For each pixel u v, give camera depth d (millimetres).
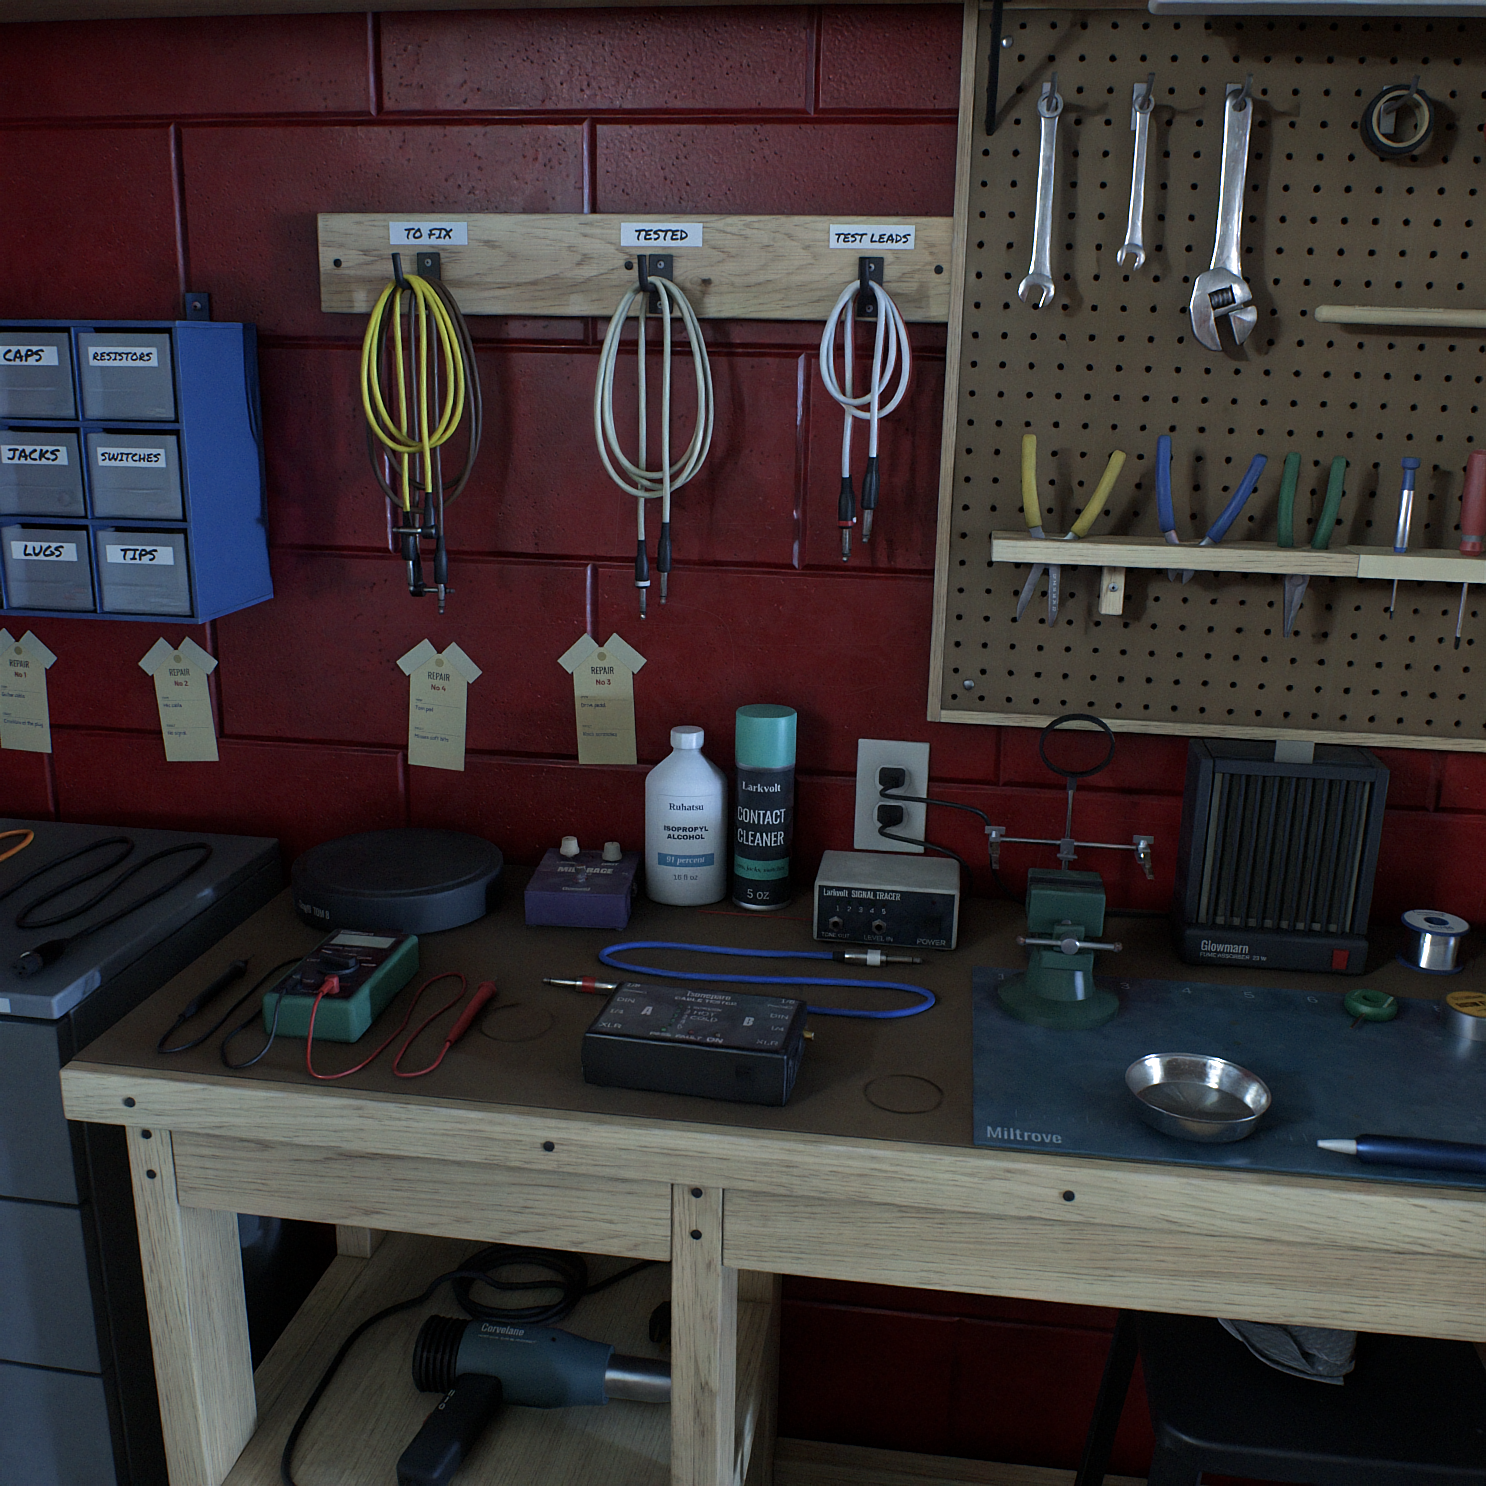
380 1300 1453
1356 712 1317
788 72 1267
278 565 1460
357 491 1427
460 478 1362
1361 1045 1138
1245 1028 1164
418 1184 1077
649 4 1256
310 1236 1675
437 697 1472
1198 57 1193
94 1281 1212
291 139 1345
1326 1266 987
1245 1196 949
